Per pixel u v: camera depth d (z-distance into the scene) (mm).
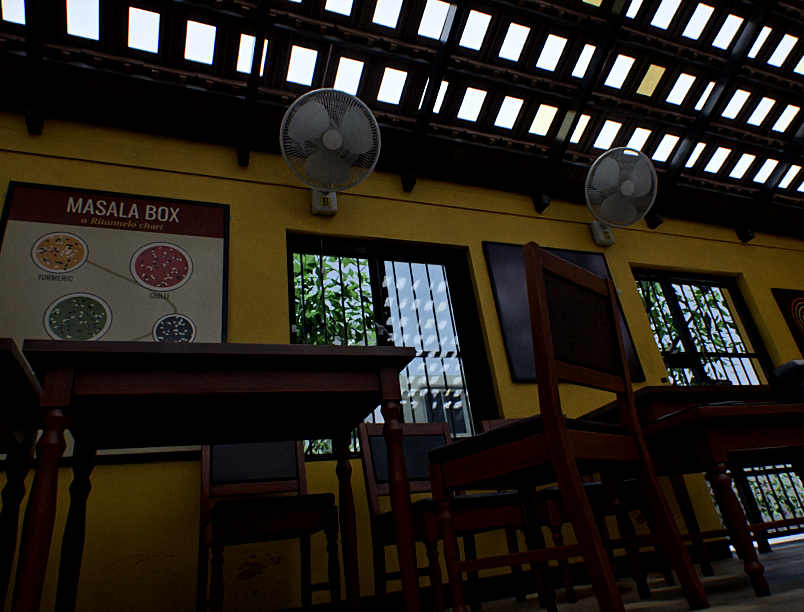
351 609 1788
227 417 1925
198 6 2800
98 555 2109
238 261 2897
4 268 2444
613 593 1081
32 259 2505
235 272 2861
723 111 4082
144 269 2672
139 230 2756
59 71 2839
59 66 2826
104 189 2812
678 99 3944
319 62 3144
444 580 2525
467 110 3567
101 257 2623
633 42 3542
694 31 3678
